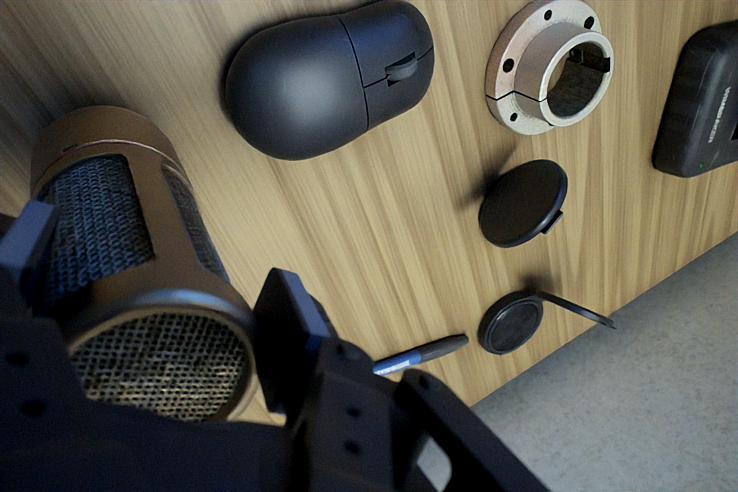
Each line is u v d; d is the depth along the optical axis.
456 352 0.458
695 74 0.382
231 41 0.249
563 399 0.516
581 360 0.540
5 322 0.069
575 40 0.296
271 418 0.397
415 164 0.334
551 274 0.460
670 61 0.388
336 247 0.341
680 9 0.366
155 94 0.247
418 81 0.271
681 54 0.390
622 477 0.453
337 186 0.317
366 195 0.330
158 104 0.249
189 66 0.247
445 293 0.411
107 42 0.228
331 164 0.307
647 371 0.512
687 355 0.513
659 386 0.499
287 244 0.323
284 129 0.246
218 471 0.069
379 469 0.074
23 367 0.063
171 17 0.233
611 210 0.451
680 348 0.519
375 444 0.079
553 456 0.481
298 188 0.306
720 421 0.463
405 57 0.261
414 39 0.261
